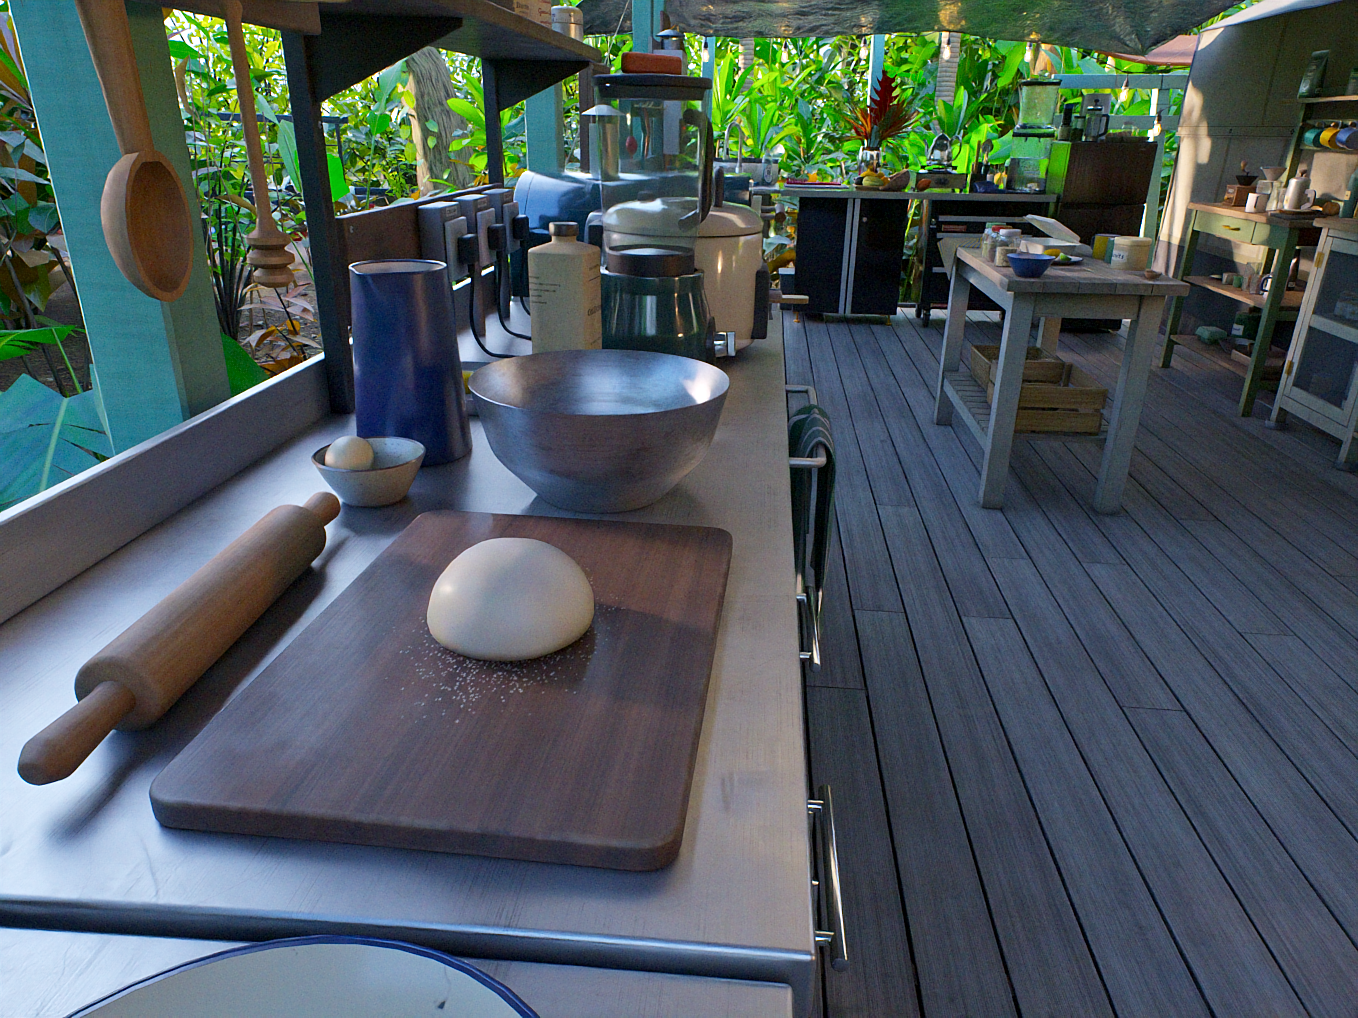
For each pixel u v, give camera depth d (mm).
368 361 973
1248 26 5658
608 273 1193
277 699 572
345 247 1142
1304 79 4765
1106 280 3031
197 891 456
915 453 3919
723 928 440
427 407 990
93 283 928
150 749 555
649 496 893
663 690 588
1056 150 6120
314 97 1053
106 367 960
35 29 847
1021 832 1822
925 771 1986
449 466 1012
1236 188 4853
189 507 892
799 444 1238
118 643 565
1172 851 1788
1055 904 1658
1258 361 4403
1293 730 2158
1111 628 2574
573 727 551
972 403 3706
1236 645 2506
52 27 845
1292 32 5181
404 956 412
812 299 6357
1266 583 2854
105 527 785
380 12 986
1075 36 6376
